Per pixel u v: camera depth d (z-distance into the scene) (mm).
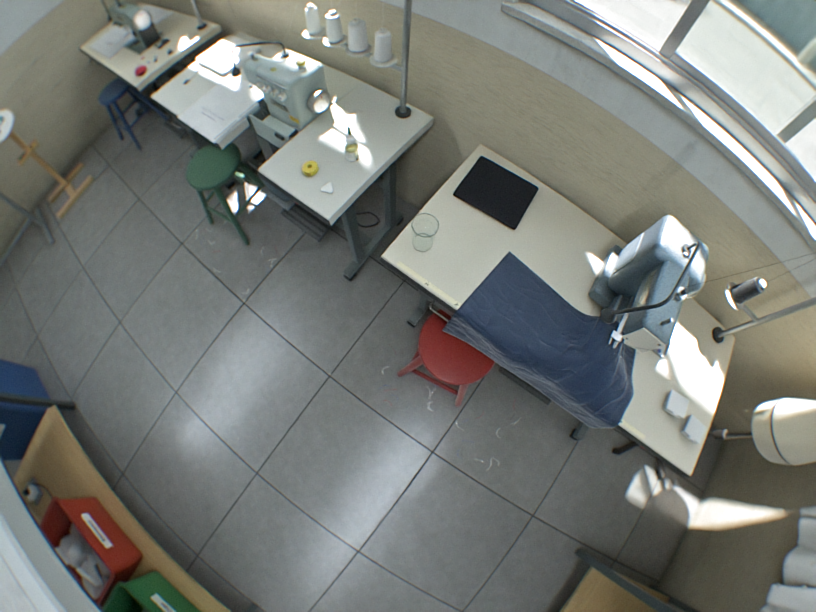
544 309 967
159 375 1482
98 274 1596
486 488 1489
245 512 1338
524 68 851
